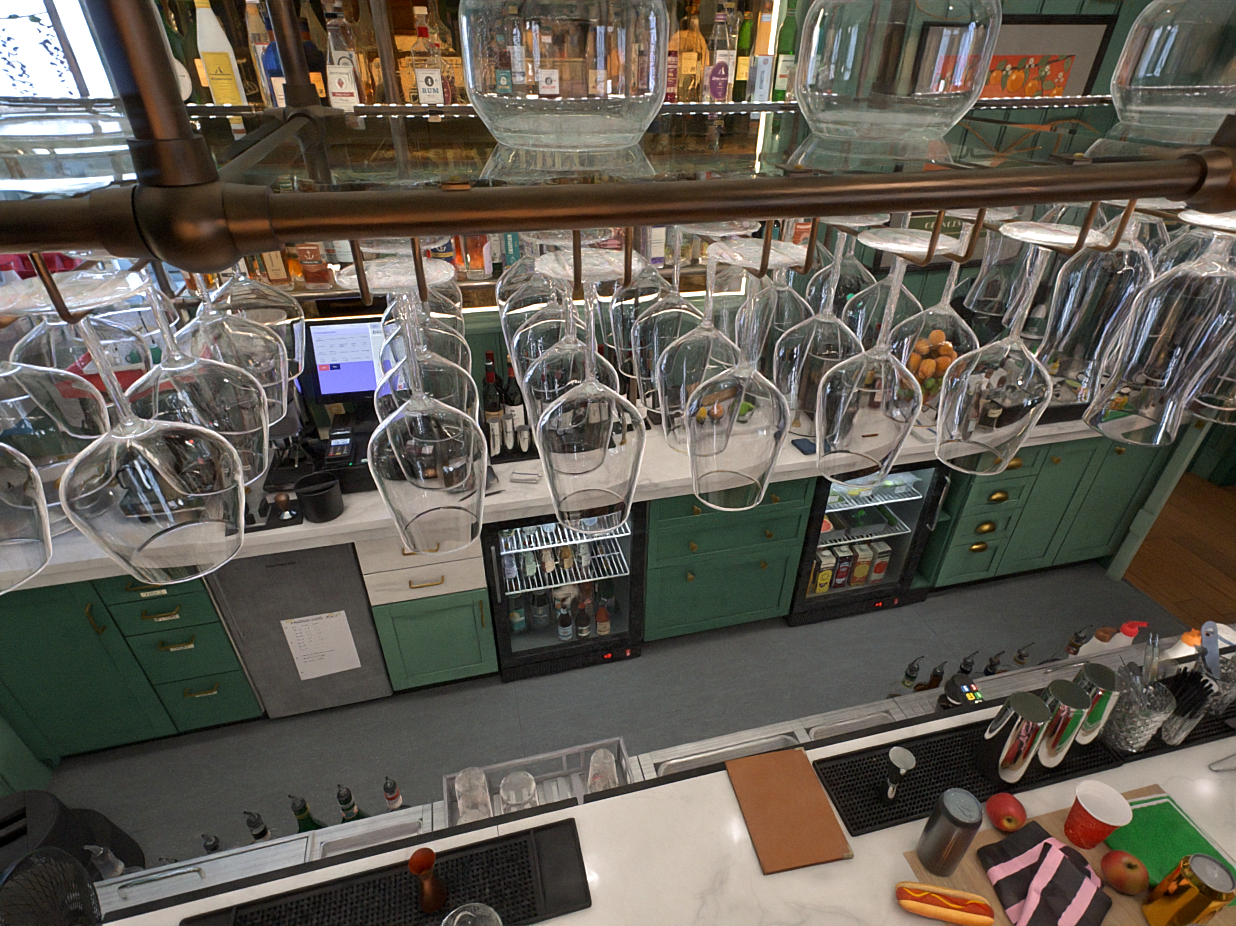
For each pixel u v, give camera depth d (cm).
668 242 220.1
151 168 32.0
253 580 218.7
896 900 110.3
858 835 118.7
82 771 241.1
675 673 279.8
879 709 171.2
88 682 221.3
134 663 221.3
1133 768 131.1
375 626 244.8
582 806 122.9
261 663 238.4
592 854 115.8
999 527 300.1
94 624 205.6
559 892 110.3
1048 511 302.6
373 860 114.7
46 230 32.6
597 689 272.5
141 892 132.4
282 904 108.6
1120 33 257.0
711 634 298.5
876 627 303.4
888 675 280.4
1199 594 324.7
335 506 209.6
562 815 121.5
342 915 107.3
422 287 39.3
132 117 31.3
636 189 38.9
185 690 232.0
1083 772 128.9
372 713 261.9
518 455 243.3
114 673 221.9
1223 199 48.9
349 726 257.0
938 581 309.4
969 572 312.9
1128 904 110.5
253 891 110.5
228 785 236.7
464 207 36.7
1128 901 110.9
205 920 106.7
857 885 112.1
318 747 249.4
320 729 255.8
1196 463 414.0
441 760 245.2
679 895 110.4
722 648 291.7
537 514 227.9
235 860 137.4
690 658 286.7
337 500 209.7
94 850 136.9
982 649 293.2
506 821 120.6
